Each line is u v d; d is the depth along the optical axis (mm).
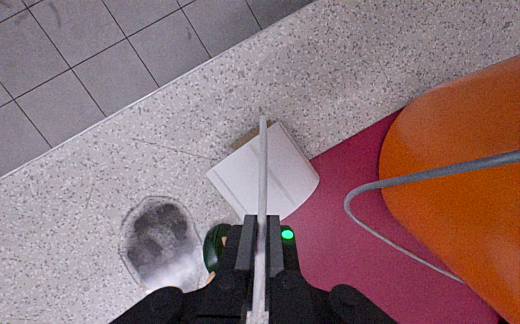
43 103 1025
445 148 144
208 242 209
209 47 1083
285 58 219
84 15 1002
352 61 227
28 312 218
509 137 106
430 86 241
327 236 246
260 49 215
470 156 124
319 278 251
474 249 122
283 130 170
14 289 214
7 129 1020
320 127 232
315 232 243
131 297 229
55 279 217
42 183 205
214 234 216
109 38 1026
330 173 237
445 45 238
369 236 252
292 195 155
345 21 222
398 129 212
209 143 220
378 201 248
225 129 220
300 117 228
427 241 177
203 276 236
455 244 138
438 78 241
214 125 218
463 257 134
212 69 212
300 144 231
